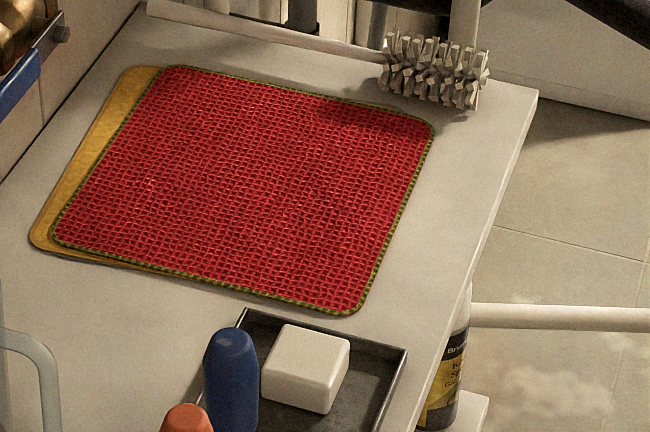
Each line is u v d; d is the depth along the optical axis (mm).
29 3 885
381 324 1130
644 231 2589
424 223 1216
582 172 2701
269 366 1049
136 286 1149
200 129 1287
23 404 1057
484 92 1350
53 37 885
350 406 1064
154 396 1068
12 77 839
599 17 1751
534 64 2816
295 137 1284
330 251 1180
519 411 2274
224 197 1223
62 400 1062
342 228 1201
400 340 1118
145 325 1119
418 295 1154
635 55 2737
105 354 1096
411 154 1275
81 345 1102
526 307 1988
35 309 1127
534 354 2363
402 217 1220
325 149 1274
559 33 2758
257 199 1223
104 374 1081
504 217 2602
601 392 2310
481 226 1216
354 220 1208
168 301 1139
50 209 1208
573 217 2609
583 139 2772
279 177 1244
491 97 1345
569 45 2767
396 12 2597
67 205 1208
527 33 2780
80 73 1342
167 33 1398
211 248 1177
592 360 2359
